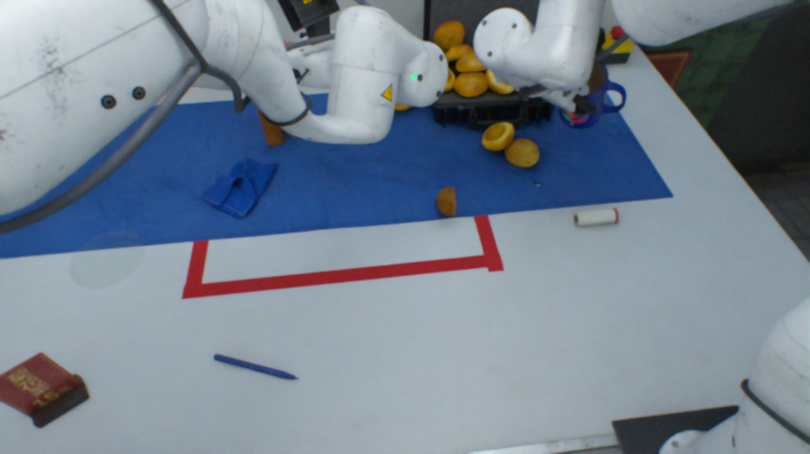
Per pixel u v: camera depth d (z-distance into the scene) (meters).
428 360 0.742
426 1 1.040
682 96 1.638
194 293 0.818
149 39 0.278
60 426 0.680
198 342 0.761
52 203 0.283
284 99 0.434
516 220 0.921
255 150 1.046
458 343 0.760
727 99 1.733
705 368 0.734
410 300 0.810
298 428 0.679
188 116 1.120
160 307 0.801
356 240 0.890
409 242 0.887
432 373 0.729
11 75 0.239
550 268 0.851
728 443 0.488
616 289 0.823
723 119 1.808
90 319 0.787
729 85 1.629
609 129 1.090
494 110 1.059
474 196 0.959
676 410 0.694
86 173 1.001
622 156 1.033
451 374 0.728
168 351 0.752
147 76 0.284
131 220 0.920
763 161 2.037
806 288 0.825
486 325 0.780
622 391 0.712
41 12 0.244
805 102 1.797
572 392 0.711
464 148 1.049
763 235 0.898
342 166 1.014
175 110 1.134
